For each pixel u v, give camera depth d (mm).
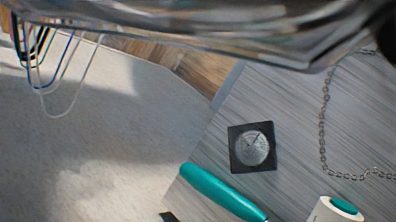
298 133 274
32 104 412
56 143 366
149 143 547
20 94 413
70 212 270
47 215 244
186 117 845
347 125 247
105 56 966
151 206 368
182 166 317
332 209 203
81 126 452
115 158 428
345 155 244
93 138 442
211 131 328
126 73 918
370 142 232
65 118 442
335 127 254
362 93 243
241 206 266
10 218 207
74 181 321
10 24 421
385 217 210
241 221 292
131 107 668
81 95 562
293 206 264
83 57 807
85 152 393
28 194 251
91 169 365
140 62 1205
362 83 244
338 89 257
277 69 295
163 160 515
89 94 591
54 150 349
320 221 207
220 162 316
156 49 1583
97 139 447
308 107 271
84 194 311
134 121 603
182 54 1477
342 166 244
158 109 768
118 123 548
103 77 749
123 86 777
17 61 510
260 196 285
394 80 225
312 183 258
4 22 493
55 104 462
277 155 282
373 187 223
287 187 271
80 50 856
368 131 235
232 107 318
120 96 692
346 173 238
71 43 869
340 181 243
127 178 397
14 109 366
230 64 1317
